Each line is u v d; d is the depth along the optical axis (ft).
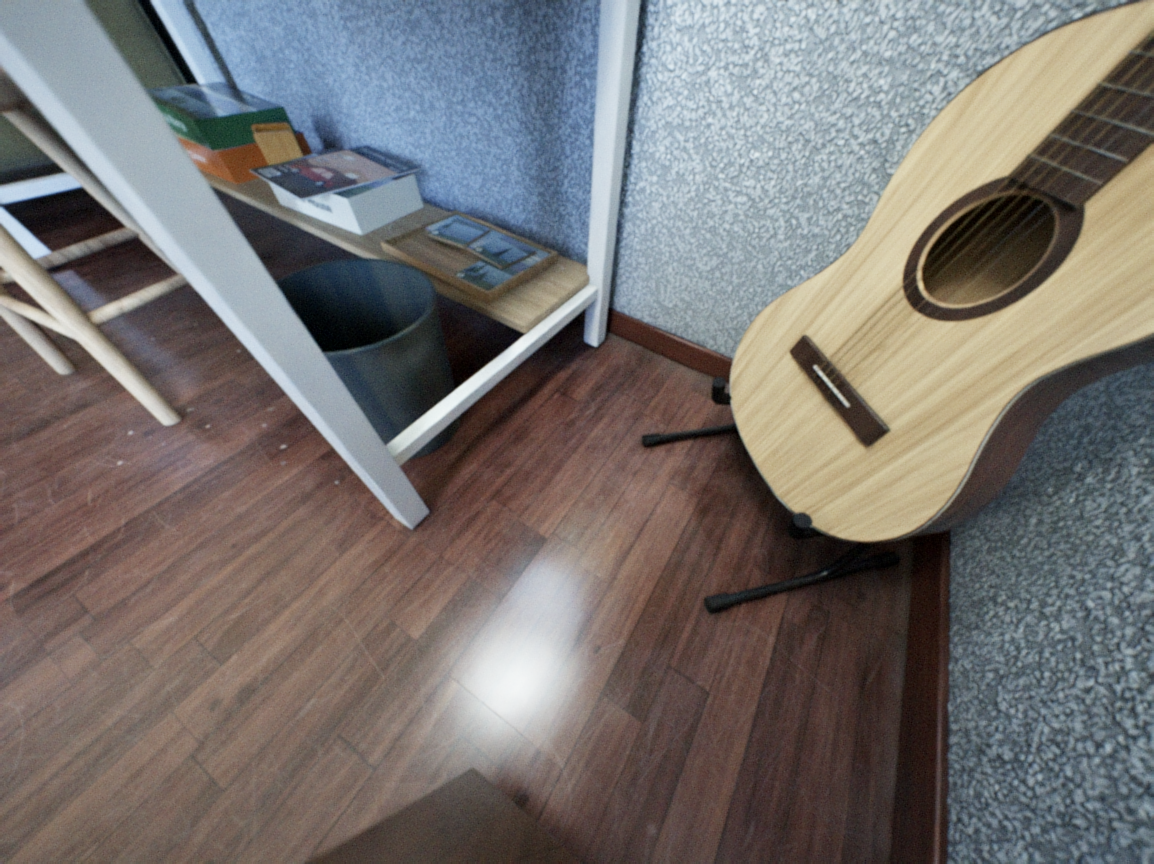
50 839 1.267
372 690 1.580
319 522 1.996
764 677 1.722
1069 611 1.291
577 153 2.345
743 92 1.762
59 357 2.387
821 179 1.827
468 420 2.490
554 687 1.636
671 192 2.215
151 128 0.685
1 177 3.967
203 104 2.870
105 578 1.756
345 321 2.096
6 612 1.645
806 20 1.521
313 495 2.085
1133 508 1.265
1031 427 1.151
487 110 2.459
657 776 1.485
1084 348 0.904
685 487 2.307
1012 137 1.016
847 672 1.761
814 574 1.977
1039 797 1.113
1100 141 0.868
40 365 2.488
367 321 2.164
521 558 1.964
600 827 1.387
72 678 1.527
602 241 2.341
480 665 1.664
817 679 1.734
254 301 0.938
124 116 0.655
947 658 1.632
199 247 0.810
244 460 2.183
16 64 0.570
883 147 1.646
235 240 0.855
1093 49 0.888
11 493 1.961
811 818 1.446
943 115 1.157
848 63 1.538
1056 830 1.043
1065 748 1.113
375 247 2.566
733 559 2.052
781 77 1.664
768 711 1.644
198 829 1.307
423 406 1.987
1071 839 1.010
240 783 1.383
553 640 1.746
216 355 2.666
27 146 3.115
